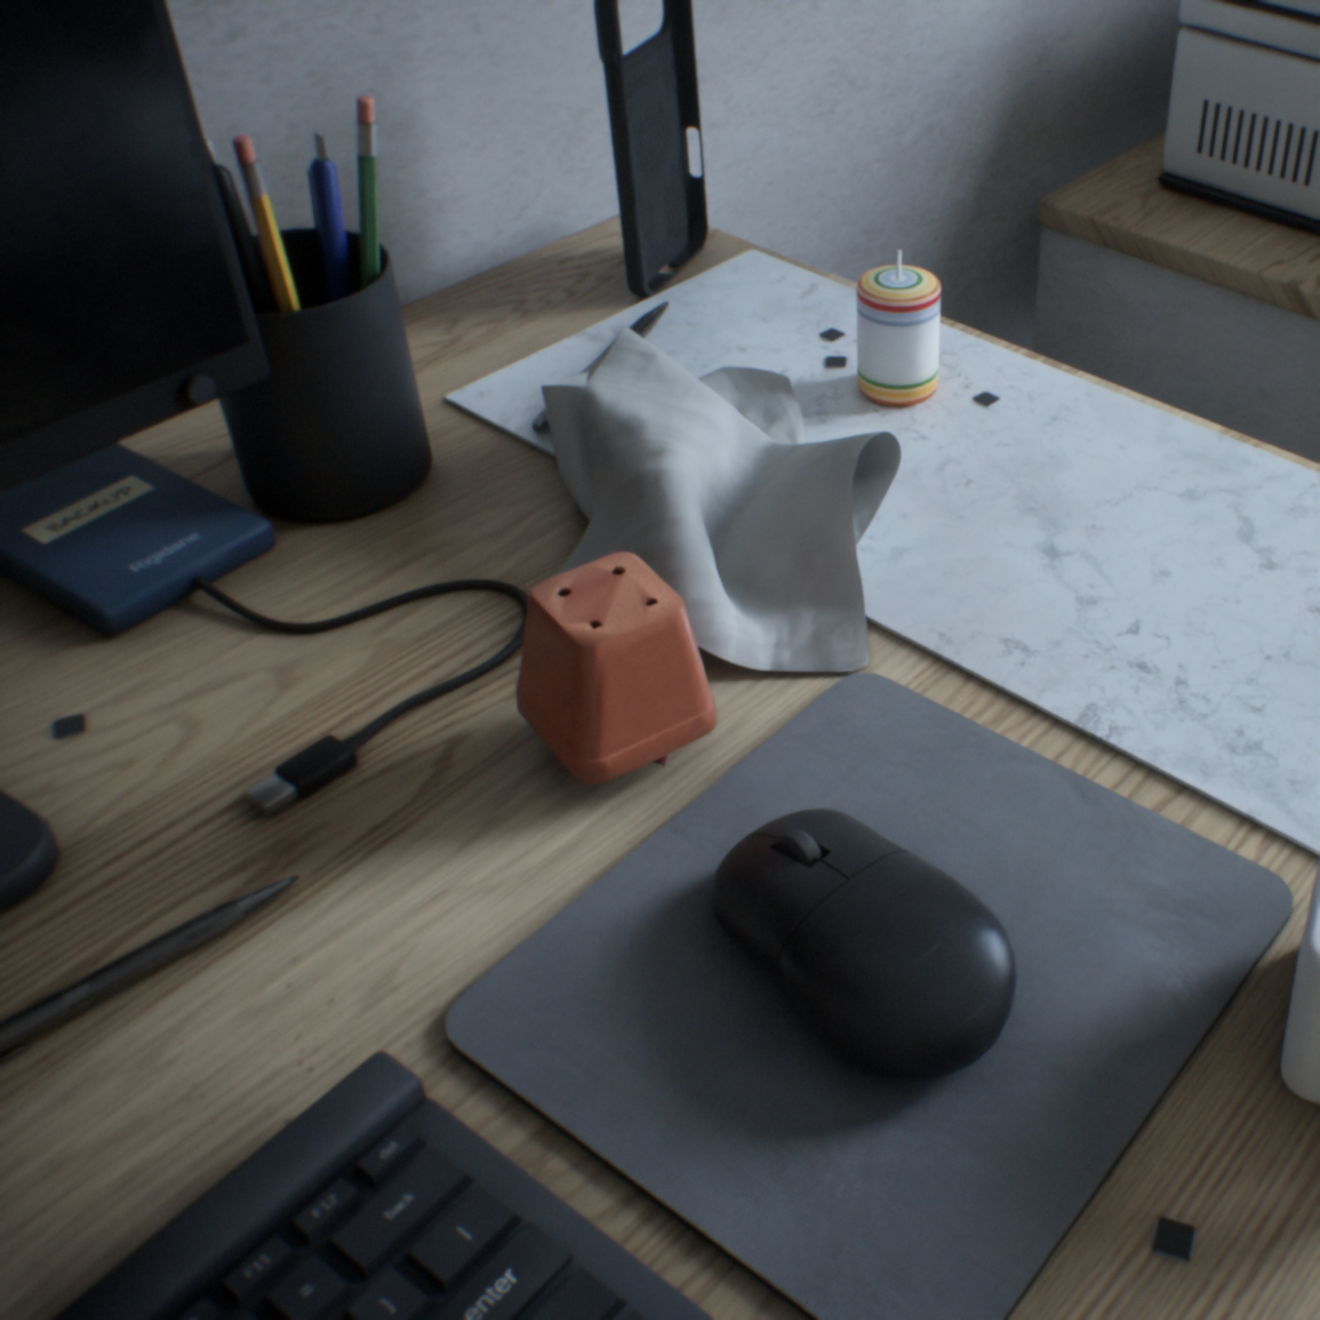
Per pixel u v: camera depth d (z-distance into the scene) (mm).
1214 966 486
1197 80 1244
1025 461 713
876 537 663
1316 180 1223
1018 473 705
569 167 919
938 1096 446
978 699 587
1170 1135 443
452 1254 392
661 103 813
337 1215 401
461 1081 450
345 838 522
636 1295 389
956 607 626
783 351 787
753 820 529
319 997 471
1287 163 1231
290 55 751
